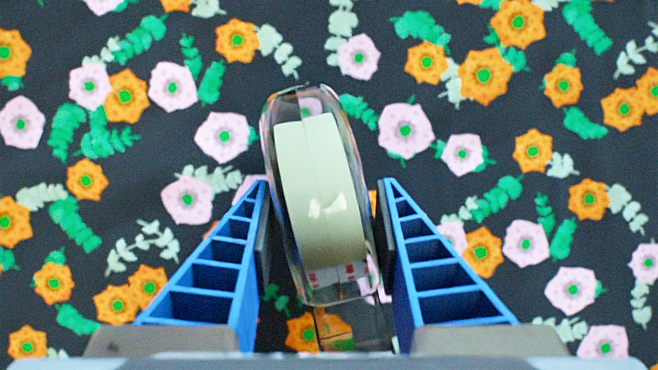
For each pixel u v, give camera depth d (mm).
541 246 198
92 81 190
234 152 193
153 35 190
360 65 192
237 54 191
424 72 193
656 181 198
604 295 200
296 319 198
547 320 200
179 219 194
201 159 193
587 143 196
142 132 192
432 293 101
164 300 101
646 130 196
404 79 193
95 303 196
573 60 194
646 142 196
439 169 195
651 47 194
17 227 193
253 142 193
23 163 192
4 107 190
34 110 191
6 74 189
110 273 195
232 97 192
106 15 189
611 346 201
